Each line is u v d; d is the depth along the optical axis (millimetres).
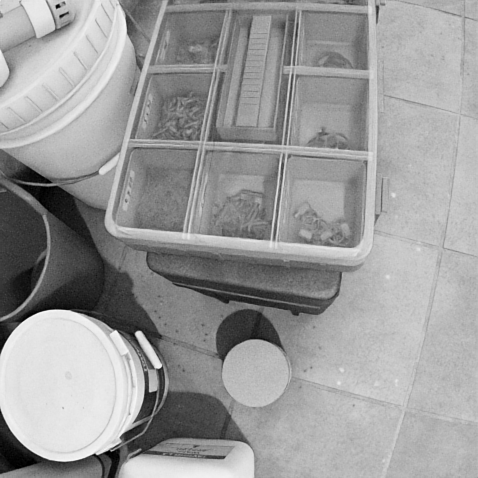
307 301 576
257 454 774
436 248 822
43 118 577
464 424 720
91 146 694
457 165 856
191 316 869
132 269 917
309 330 822
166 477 575
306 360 808
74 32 541
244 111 537
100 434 572
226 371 709
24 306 658
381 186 495
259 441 780
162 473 580
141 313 888
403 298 806
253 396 690
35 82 508
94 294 878
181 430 810
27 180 962
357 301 821
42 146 638
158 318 879
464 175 848
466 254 807
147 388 704
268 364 701
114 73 631
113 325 890
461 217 826
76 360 608
